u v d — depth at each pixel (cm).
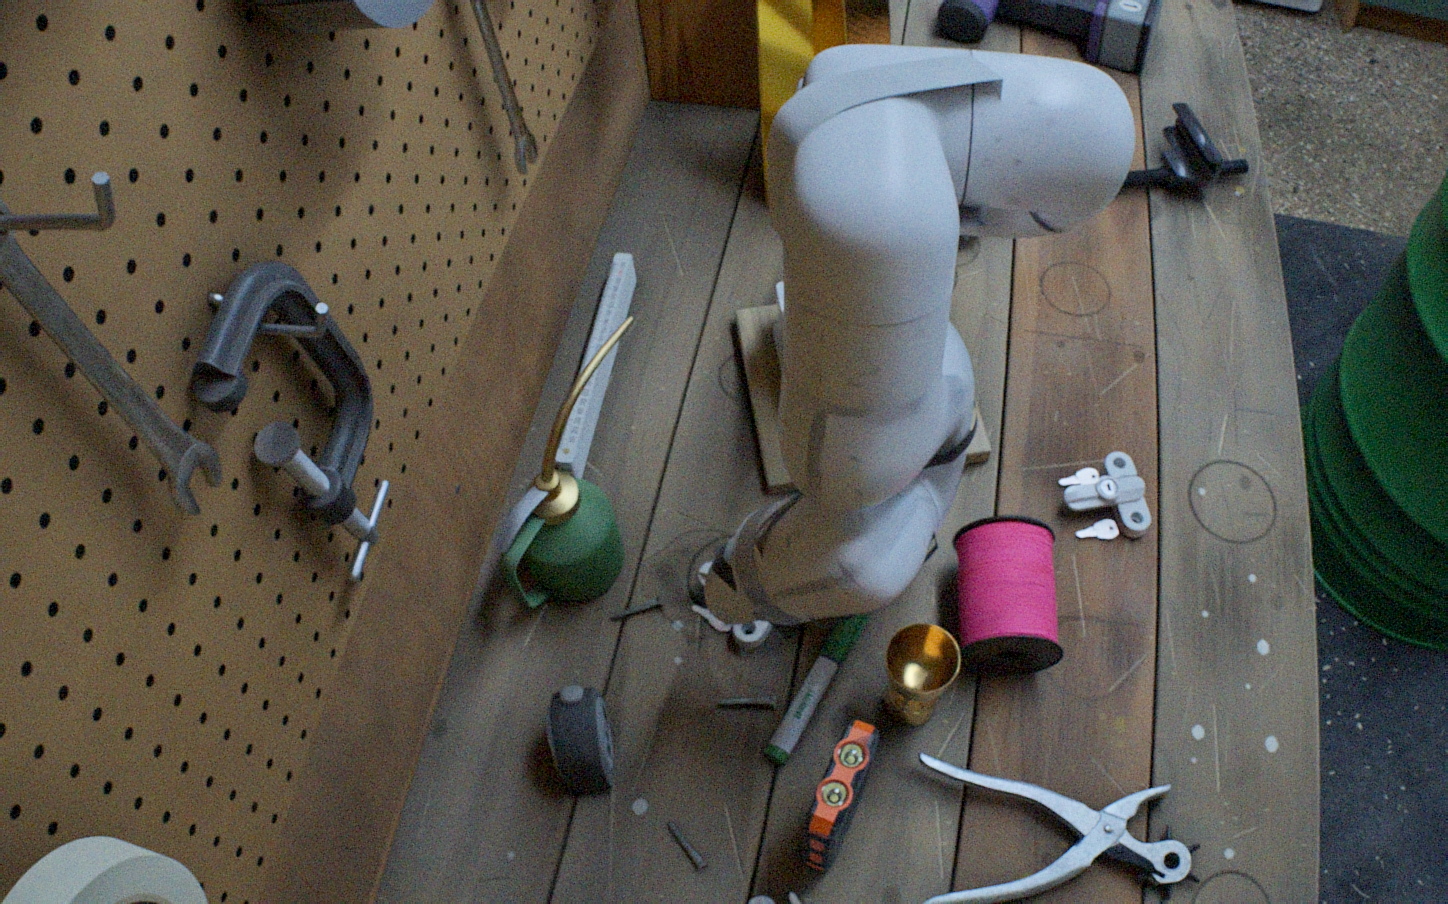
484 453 85.4
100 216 27.1
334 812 66.4
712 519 89.2
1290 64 249.6
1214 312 96.9
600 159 103.3
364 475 61.1
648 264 104.7
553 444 75.2
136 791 42.5
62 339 33.2
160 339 41.2
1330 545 168.7
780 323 91.3
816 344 48.9
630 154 113.3
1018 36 120.4
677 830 75.4
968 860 73.0
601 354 75.7
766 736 79.2
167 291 41.2
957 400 55.7
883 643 82.4
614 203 109.5
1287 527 84.5
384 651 71.7
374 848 73.0
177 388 42.8
